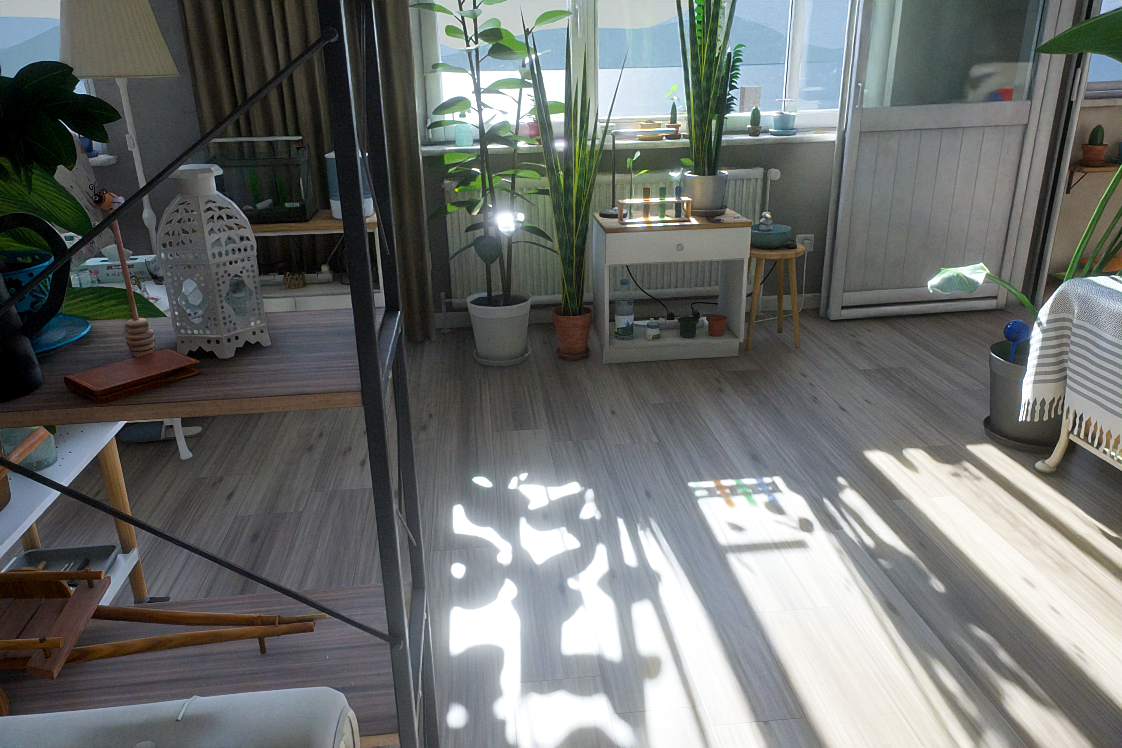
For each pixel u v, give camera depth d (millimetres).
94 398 832
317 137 3564
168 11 3582
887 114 3768
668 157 4004
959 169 3915
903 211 3949
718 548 2265
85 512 2536
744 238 3430
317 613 1218
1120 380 2243
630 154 3981
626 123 3993
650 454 2803
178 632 1187
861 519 2389
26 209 1208
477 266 3960
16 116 928
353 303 815
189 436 3011
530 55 3099
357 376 885
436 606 2056
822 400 3199
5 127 881
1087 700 1724
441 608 2048
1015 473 2625
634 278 4063
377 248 3313
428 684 1335
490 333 3578
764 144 4029
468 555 2262
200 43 3384
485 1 3156
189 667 1118
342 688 1073
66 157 970
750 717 1693
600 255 3524
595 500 2523
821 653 1866
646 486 2597
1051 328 2471
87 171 3433
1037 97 3834
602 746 1631
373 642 1155
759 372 3491
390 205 1071
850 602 2035
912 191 3921
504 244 3936
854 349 3728
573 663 1853
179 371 906
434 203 3968
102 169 3773
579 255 3552
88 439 1764
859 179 3866
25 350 859
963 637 1909
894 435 2897
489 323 3557
